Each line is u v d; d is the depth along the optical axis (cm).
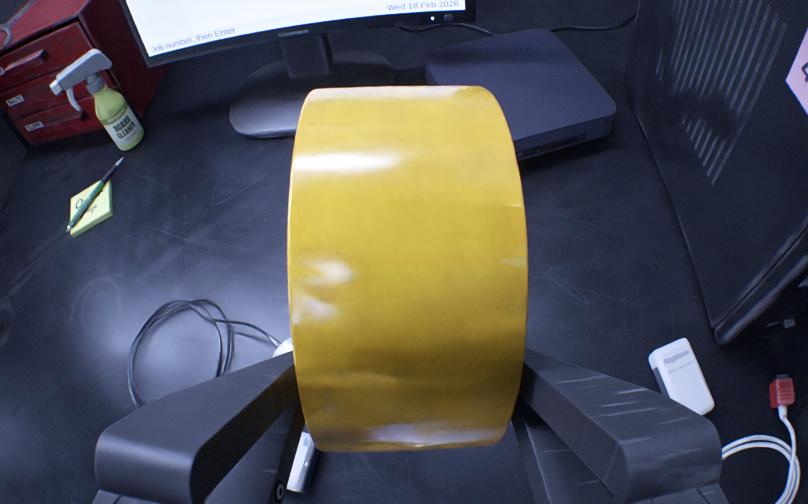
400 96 12.5
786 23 24.3
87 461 44.5
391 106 12.0
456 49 62.7
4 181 120.1
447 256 10.3
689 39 40.2
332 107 11.9
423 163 10.8
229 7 55.5
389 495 41.1
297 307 10.2
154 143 68.0
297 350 10.4
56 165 70.3
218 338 50.4
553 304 48.5
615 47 67.8
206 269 55.3
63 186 67.1
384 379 10.7
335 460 43.2
